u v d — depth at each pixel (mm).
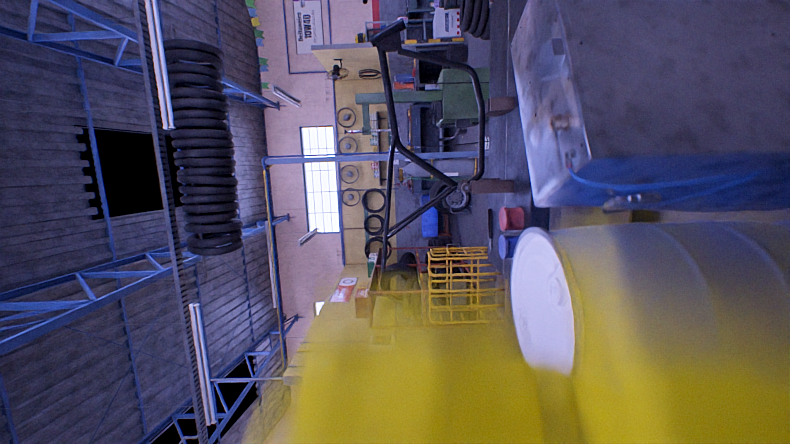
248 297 7287
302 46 7531
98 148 4302
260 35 5958
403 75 5897
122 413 4590
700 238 818
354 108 7731
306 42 7514
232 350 6780
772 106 538
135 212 4798
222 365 6546
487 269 4500
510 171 1607
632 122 540
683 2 606
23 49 3558
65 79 3934
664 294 734
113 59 4362
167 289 5290
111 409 4480
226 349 6657
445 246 7130
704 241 808
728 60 567
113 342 4360
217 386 5904
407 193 8025
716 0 605
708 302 722
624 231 865
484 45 4296
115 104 4500
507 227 1460
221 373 6352
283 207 8166
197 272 5882
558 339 834
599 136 536
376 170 7954
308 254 8348
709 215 1222
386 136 7816
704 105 544
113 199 4502
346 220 8177
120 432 4598
